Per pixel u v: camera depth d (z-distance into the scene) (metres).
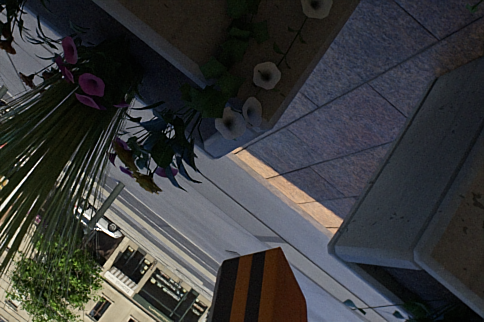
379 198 1.247
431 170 1.097
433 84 1.410
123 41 1.026
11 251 0.925
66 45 0.960
